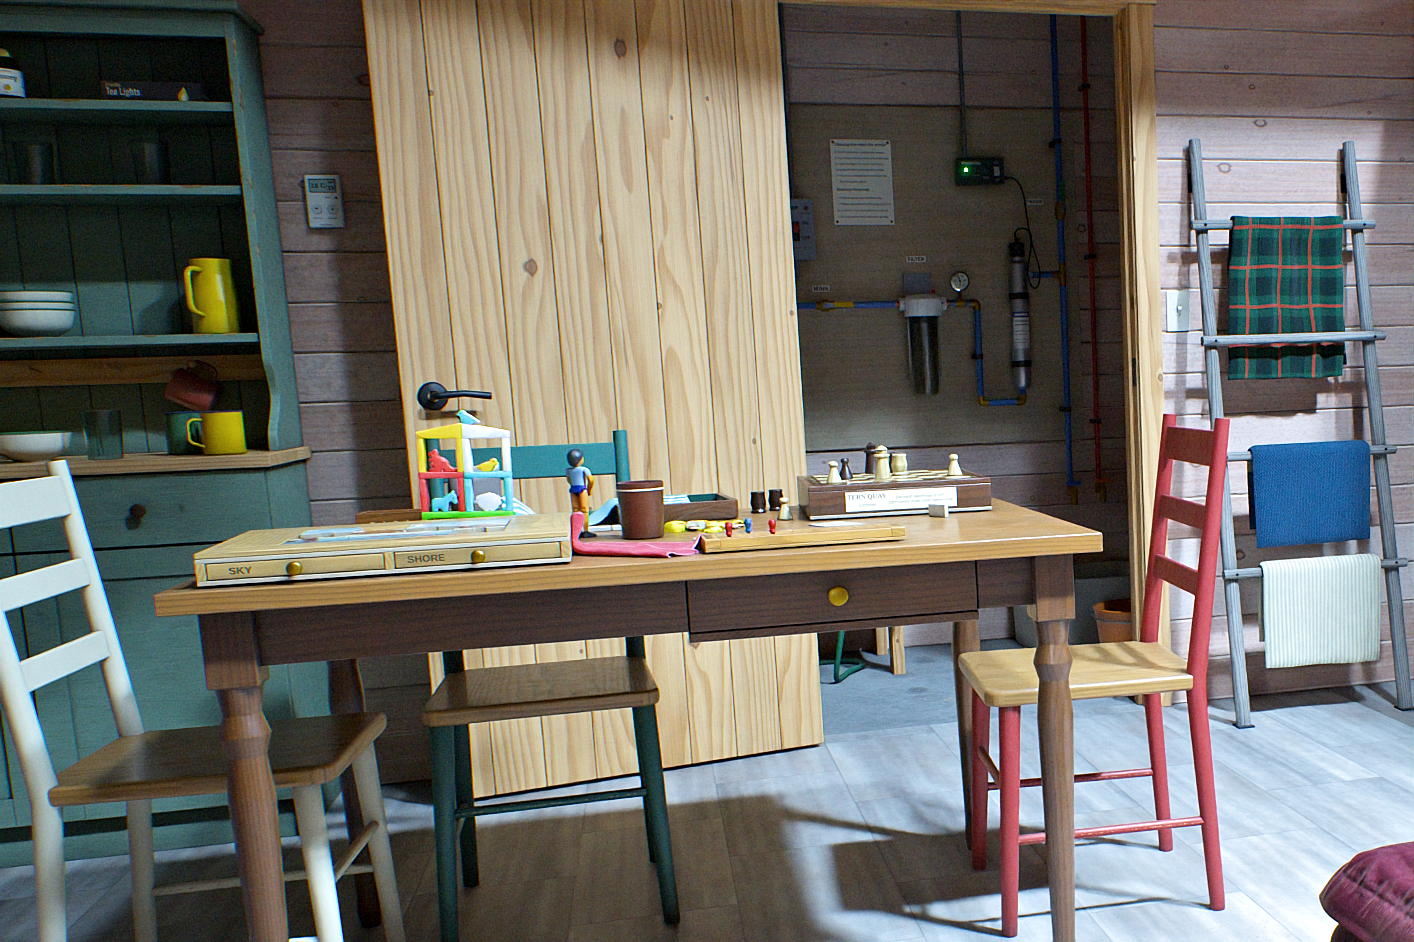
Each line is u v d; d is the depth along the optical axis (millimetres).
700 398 3809
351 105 3610
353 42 3595
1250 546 4469
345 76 3599
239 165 3545
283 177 3587
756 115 3803
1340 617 4232
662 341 3746
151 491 3213
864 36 5212
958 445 5512
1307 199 4381
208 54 3498
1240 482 4433
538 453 3001
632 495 2451
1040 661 2402
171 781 2194
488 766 3647
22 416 3479
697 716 3895
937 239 5359
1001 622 5634
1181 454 2871
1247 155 4308
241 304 3584
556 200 3585
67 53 3415
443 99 3439
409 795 3731
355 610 2097
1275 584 4161
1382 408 4543
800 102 5179
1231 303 4224
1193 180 4208
